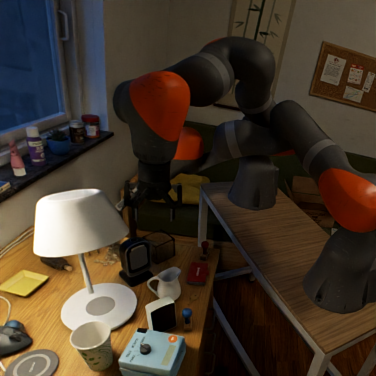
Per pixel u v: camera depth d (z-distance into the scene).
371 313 1.022
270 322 1.803
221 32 1.839
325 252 0.954
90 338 0.592
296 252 1.189
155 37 1.600
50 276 0.739
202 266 0.974
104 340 0.557
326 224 2.144
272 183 1.397
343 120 2.409
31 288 0.682
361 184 0.807
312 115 2.330
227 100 2.103
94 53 1.119
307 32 1.968
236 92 0.993
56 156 0.978
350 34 2.036
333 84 2.208
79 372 0.571
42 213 0.499
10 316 0.607
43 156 0.891
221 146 0.954
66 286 0.734
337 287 0.948
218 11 1.762
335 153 0.896
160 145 0.599
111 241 0.576
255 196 1.351
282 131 0.949
